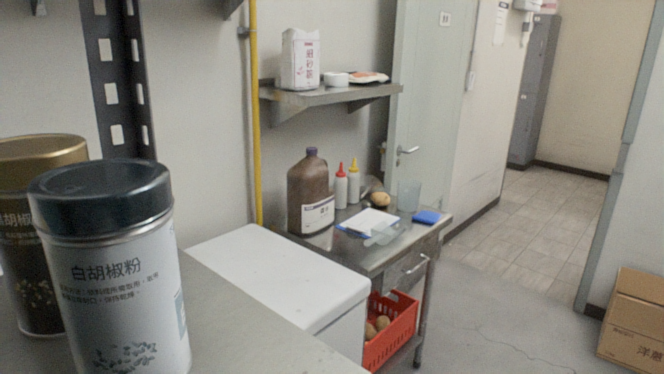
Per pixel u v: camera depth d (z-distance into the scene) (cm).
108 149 37.3
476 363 201.7
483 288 263.2
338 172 167.9
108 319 19.5
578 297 239.2
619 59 436.5
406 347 183.3
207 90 129.4
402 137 192.7
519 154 491.6
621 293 223.8
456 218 324.0
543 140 510.4
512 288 264.0
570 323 231.9
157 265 20.3
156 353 21.4
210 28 124.5
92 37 33.9
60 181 19.2
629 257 216.9
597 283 231.1
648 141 198.8
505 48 312.9
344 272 119.3
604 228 221.1
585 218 372.1
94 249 18.1
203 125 131.6
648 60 190.0
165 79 118.0
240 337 27.5
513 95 354.6
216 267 119.2
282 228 153.0
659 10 182.3
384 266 135.0
